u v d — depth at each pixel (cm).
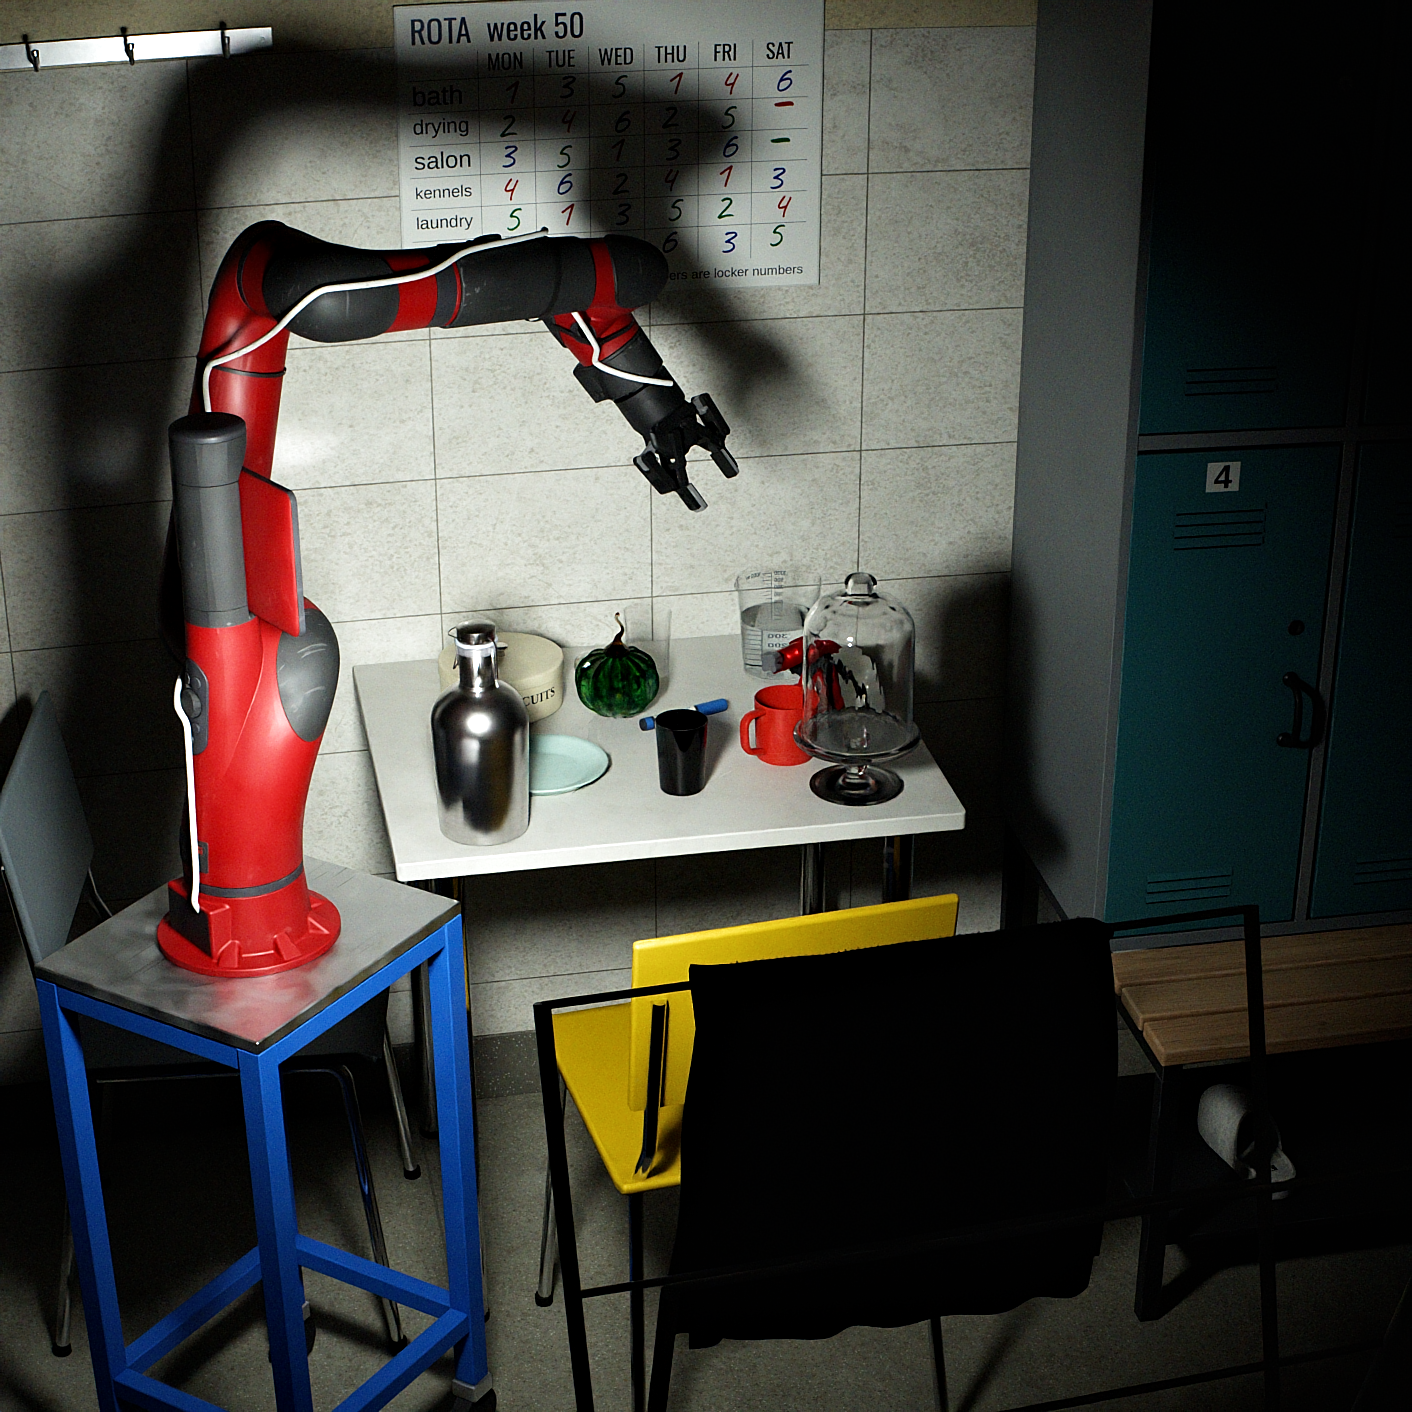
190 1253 407.3
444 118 366.1
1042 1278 253.0
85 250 363.6
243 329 313.1
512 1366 387.5
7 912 409.1
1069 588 393.1
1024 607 414.9
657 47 368.1
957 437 408.1
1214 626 379.9
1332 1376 390.5
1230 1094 416.0
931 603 420.7
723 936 326.0
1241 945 400.9
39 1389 379.4
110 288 367.1
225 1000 314.6
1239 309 357.3
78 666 392.9
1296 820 398.8
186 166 361.4
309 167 365.6
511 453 393.1
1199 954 398.4
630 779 372.3
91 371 372.1
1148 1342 396.1
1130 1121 423.1
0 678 390.8
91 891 391.4
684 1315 243.1
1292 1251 415.5
